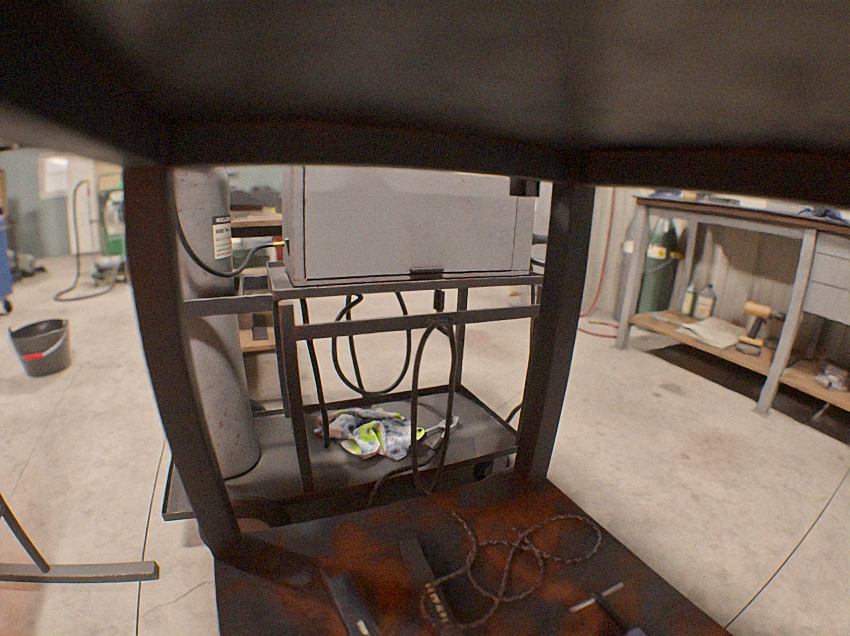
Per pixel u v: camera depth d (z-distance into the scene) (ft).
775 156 0.947
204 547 2.430
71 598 1.621
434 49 0.611
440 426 3.522
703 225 7.094
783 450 3.712
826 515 2.556
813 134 0.665
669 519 2.905
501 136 1.510
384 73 0.756
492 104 0.999
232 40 0.513
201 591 2.044
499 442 3.424
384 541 1.883
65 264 14.782
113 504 2.616
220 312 2.243
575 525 2.011
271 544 1.772
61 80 0.364
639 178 1.463
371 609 1.465
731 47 0.407
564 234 1.896
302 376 5.455
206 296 2.250
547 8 0.420
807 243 3.822
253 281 2.886
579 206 1.846
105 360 5.353
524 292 9.708
